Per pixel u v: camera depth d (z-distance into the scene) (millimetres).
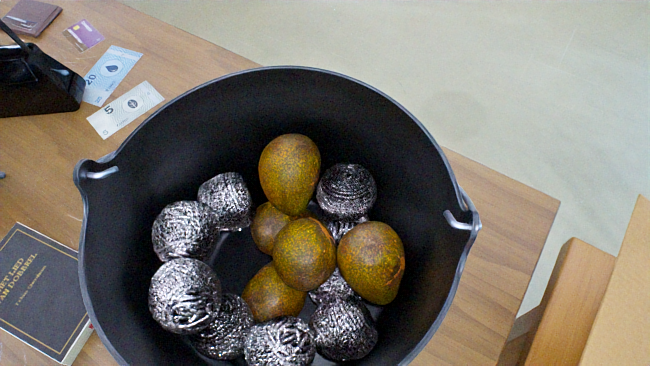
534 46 2023
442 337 529
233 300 452
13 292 553
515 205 612
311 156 482
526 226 596
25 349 538
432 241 421
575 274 600
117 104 731
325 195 480
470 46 2036
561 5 2159
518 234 591
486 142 1766
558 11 2137
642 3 2152
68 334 524
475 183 632
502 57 1994
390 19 2145
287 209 497
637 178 1659
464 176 638
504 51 2013
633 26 2071
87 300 339
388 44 2060
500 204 614
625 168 1683
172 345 416
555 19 2110
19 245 586
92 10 857
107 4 865
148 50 793
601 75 1922
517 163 1712
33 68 647
